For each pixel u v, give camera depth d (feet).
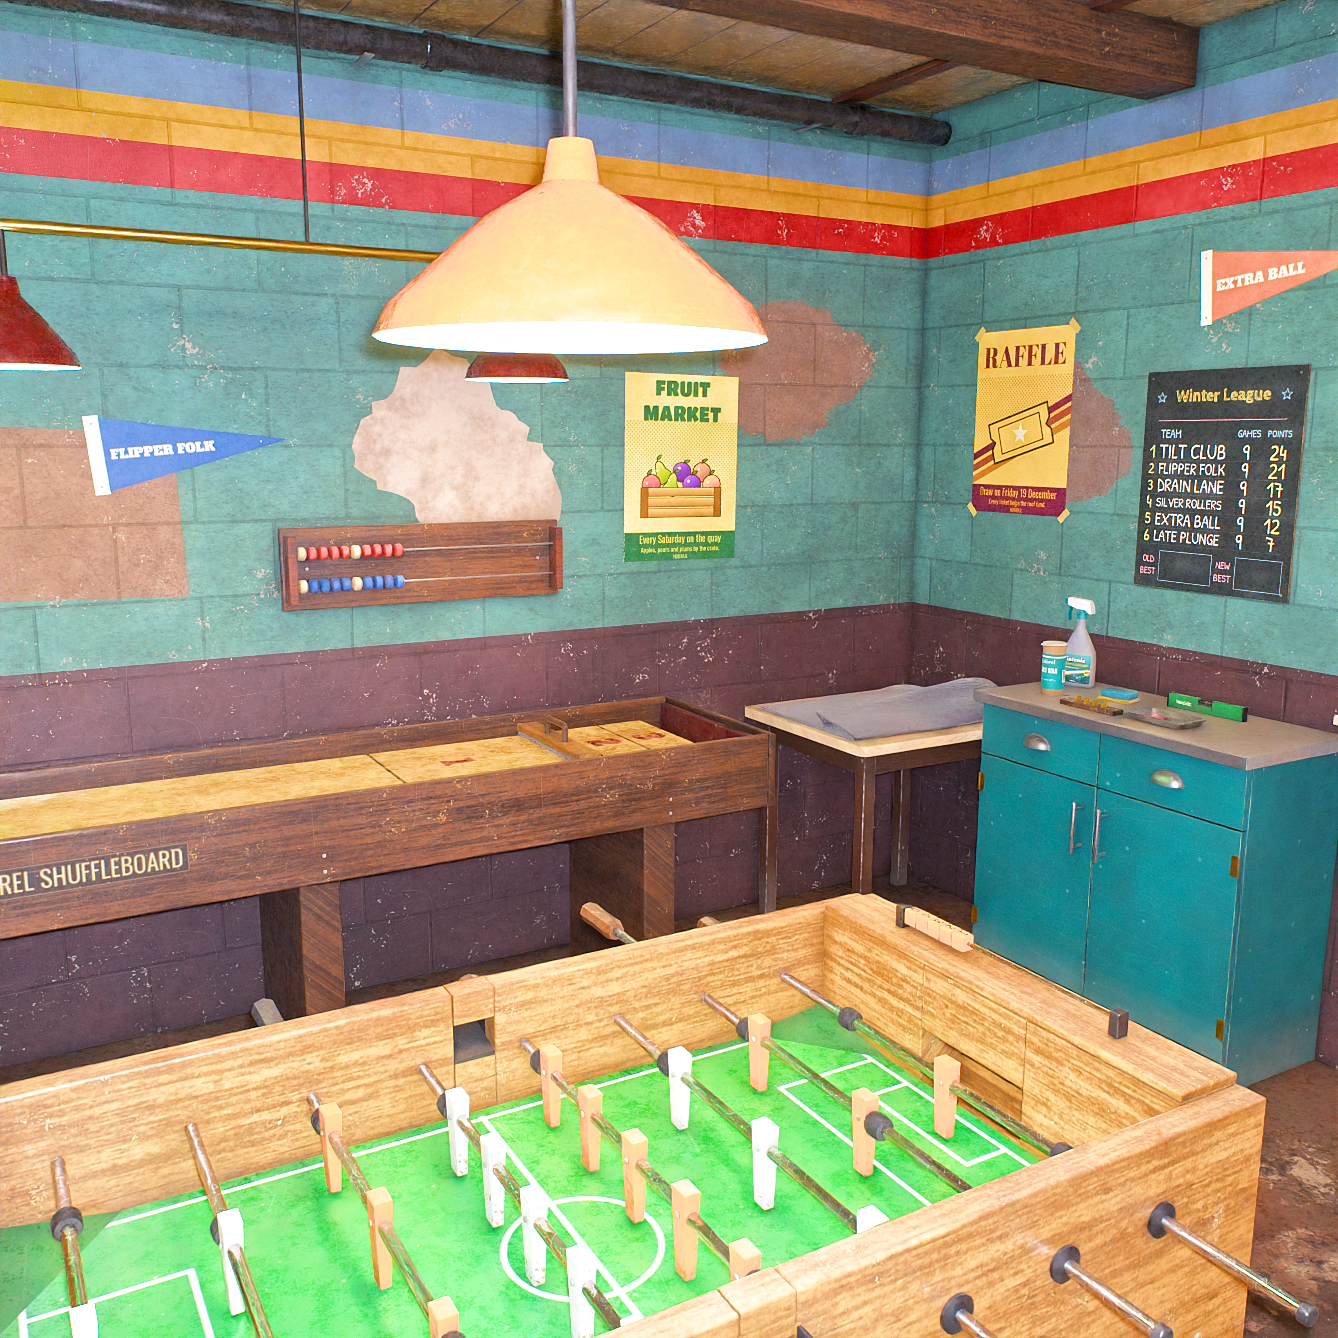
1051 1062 5.249
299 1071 5.268
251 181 10.677
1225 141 10.982
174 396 10.646
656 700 13.261
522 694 12.735
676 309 3.632
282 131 10.737
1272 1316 7.798
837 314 13.923
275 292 10.919
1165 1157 4.467
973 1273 4.041
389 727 11.884
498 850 10.433
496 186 11.752
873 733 12.512
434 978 12.613
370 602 11.715
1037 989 5.564
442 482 11.951
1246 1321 7.750
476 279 3.630
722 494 13.539
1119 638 12.473
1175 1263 4.605
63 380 10.207
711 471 13.422
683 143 12.645
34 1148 4.782
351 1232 4.852
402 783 9.976
